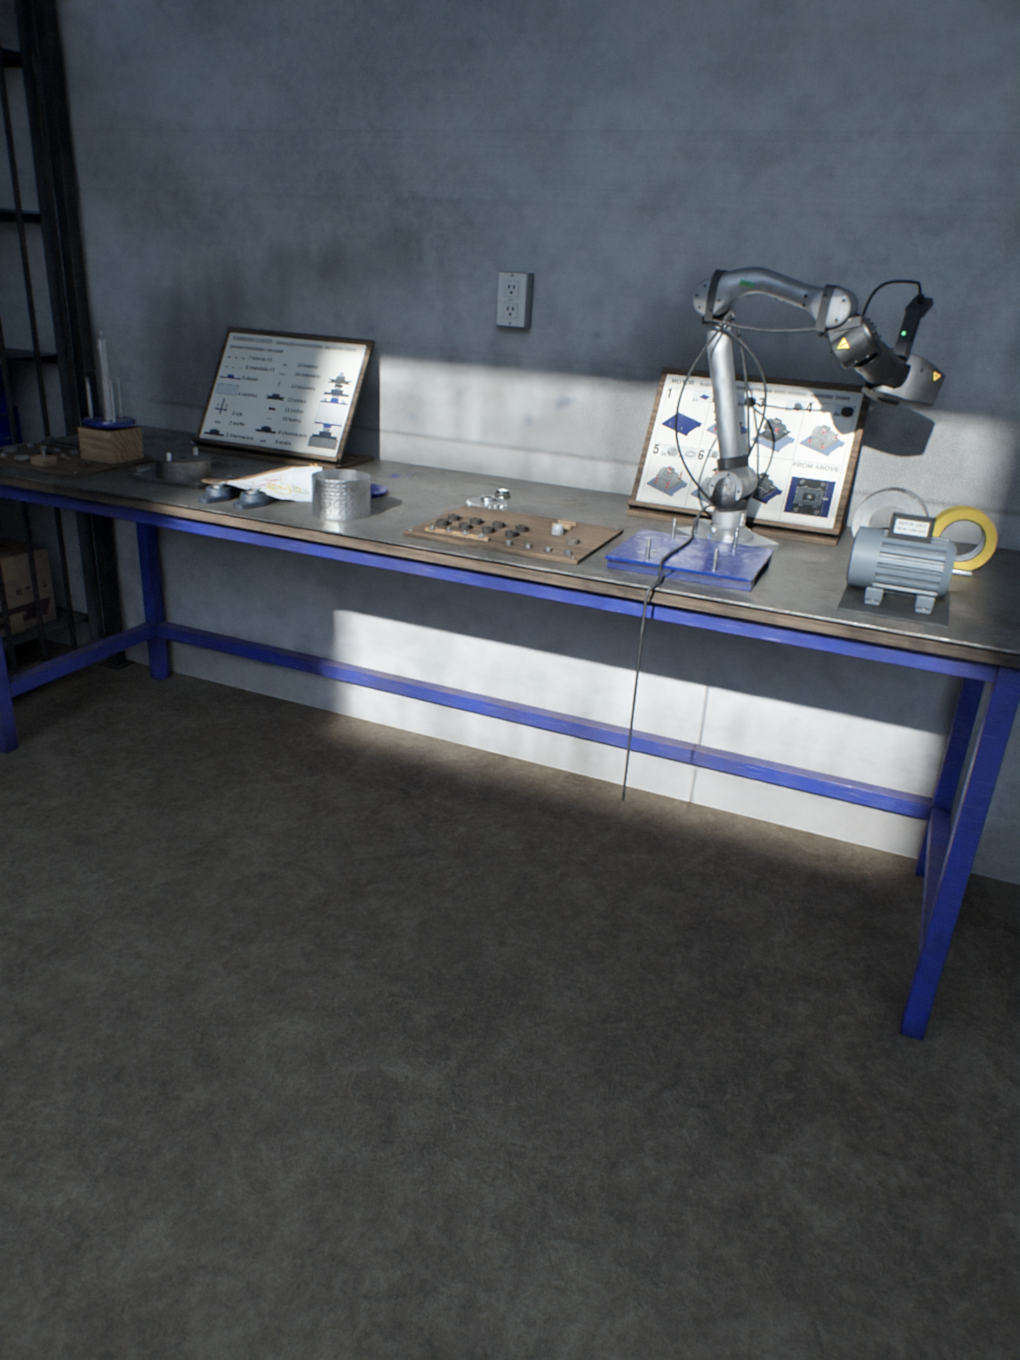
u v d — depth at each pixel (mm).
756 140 1988
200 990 1812
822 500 2016
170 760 2617
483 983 1872
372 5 2204
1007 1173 1533
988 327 1935
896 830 2364
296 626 2899
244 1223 1383
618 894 2164
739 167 2017
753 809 2498
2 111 2701
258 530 1972
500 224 2254
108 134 2591
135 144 2568
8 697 2566
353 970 1886
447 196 2282
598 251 2187
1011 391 1956
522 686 2653
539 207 2206
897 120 1880
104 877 2119
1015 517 2030
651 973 1926
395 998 1821
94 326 2824
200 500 2035
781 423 2071
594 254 2192
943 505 2078
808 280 2036
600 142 2108
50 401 2989
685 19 1966
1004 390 1961
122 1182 1433
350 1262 1338
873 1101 1654
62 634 3321
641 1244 1386
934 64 1828
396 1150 1510
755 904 2158
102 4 2471
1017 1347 1280
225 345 2593
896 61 1850
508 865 2246
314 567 2799
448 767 2666
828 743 2359
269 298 2563
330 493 1946
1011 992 1932
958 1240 1420
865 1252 1394
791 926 2091
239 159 2463
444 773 2633
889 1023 1831
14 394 3039
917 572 1587
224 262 2581
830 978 1941
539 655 2599
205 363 2713
